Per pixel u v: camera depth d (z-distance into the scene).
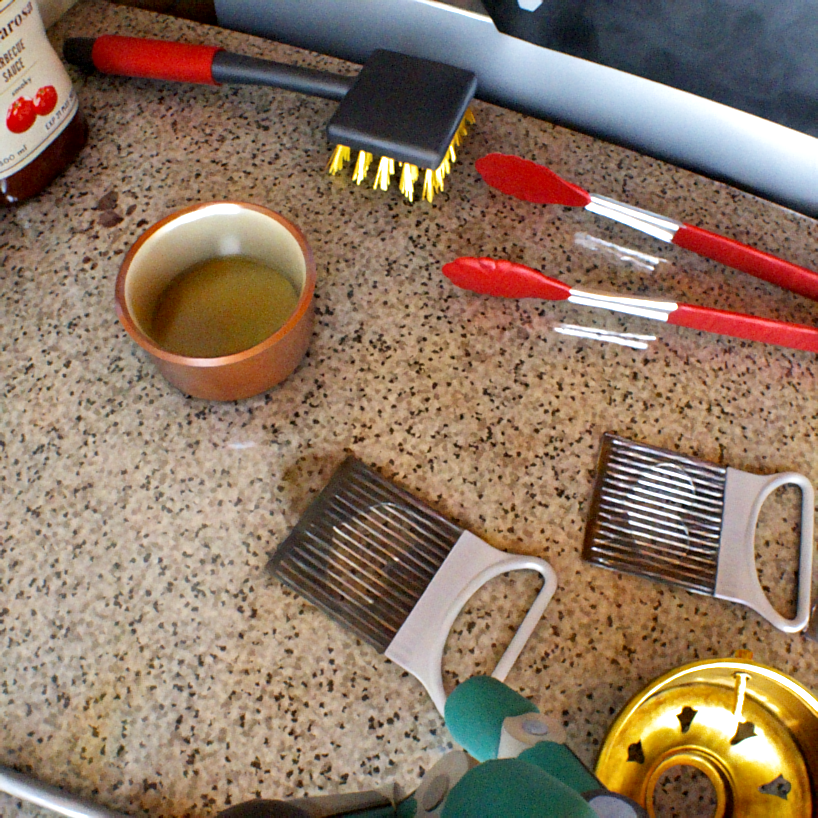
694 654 0.282
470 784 0.096
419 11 0.427
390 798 0.114
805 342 0.340
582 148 0.413
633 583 0.295
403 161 0.361
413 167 0.382
